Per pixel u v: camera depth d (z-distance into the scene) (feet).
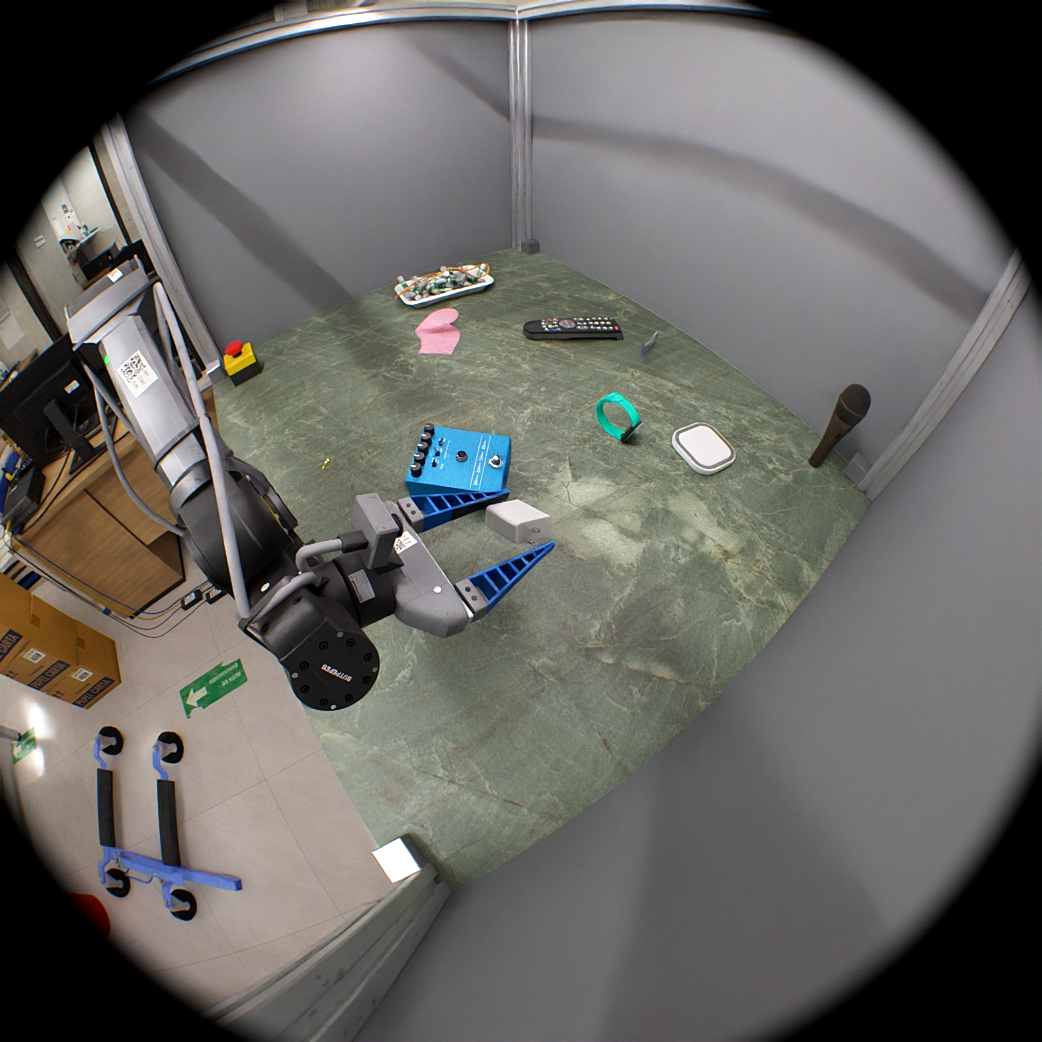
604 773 1.292
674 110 1.538
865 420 1.801
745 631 1.544
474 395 2.279
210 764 3.624
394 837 1.170
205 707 3.990
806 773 0.391
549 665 1.510
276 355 2.651
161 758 3.249
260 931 2.605
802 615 1.322
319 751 3.842
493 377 2.362
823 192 1.254
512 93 2.145
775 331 2.045
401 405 2.255
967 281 0.884
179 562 4.873
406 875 1.011
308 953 0.426
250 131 1.510
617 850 0.637
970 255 0.798
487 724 1.397
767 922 0.200
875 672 0.446
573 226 2.884
